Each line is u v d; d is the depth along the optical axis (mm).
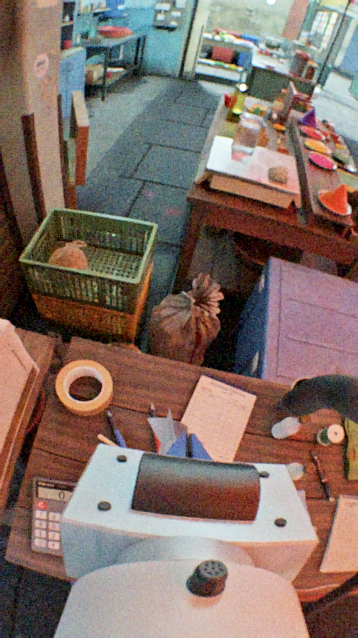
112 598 67
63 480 579
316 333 1068
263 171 1116
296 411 67
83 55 2377
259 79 2480
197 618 57
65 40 2218
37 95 818
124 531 112
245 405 711
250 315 1316
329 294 1170
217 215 1268
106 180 2273
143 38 3290
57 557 488
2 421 552
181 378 734
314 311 1115
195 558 96
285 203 1150
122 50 3533
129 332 1344
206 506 128
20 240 1394
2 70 671
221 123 1567
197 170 1259
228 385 730
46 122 964
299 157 1409
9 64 654
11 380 572
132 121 2872
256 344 1111
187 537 108
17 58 637
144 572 77
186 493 130
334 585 499
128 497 136
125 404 684
